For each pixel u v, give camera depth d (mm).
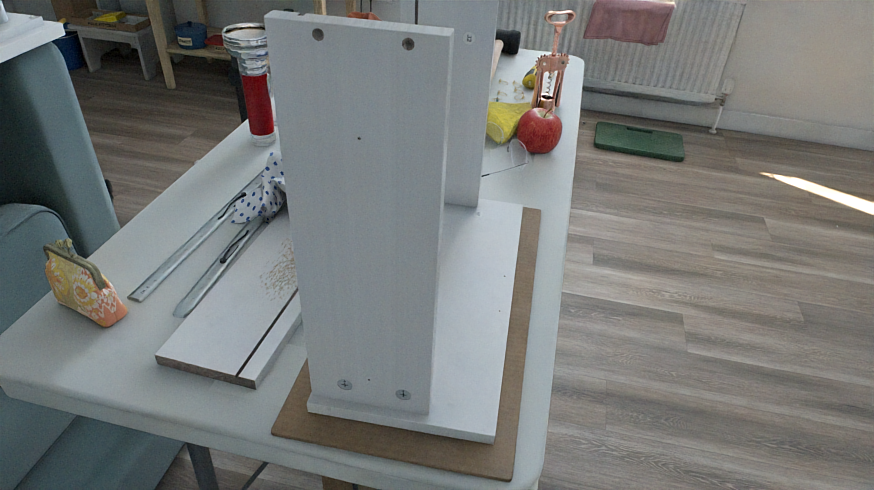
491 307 687
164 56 2860
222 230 816
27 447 1061
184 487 1297
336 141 403
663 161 2621
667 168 2572
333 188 426
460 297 698
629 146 2661
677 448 1444
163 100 2856
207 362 610
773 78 2750
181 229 813
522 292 738
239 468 1341
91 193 1203
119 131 2585
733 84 2729
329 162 414
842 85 2700
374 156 405
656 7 2467
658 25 2510
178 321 675
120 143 2500
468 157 807
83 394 589
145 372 614
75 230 1185
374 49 360
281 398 598
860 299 1932
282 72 379
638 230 2183
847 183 2556
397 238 443
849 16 2532
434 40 351
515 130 1054
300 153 413
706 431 1488
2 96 994
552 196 931
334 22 357
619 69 2789
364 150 403
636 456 1420
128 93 2901
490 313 679
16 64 991
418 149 396
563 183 964
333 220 443
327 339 523
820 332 1797
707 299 1893
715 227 2226
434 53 355
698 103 2895
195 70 3172
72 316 672
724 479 1382
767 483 1378
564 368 1632
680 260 2050
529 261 789
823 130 2821
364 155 406
